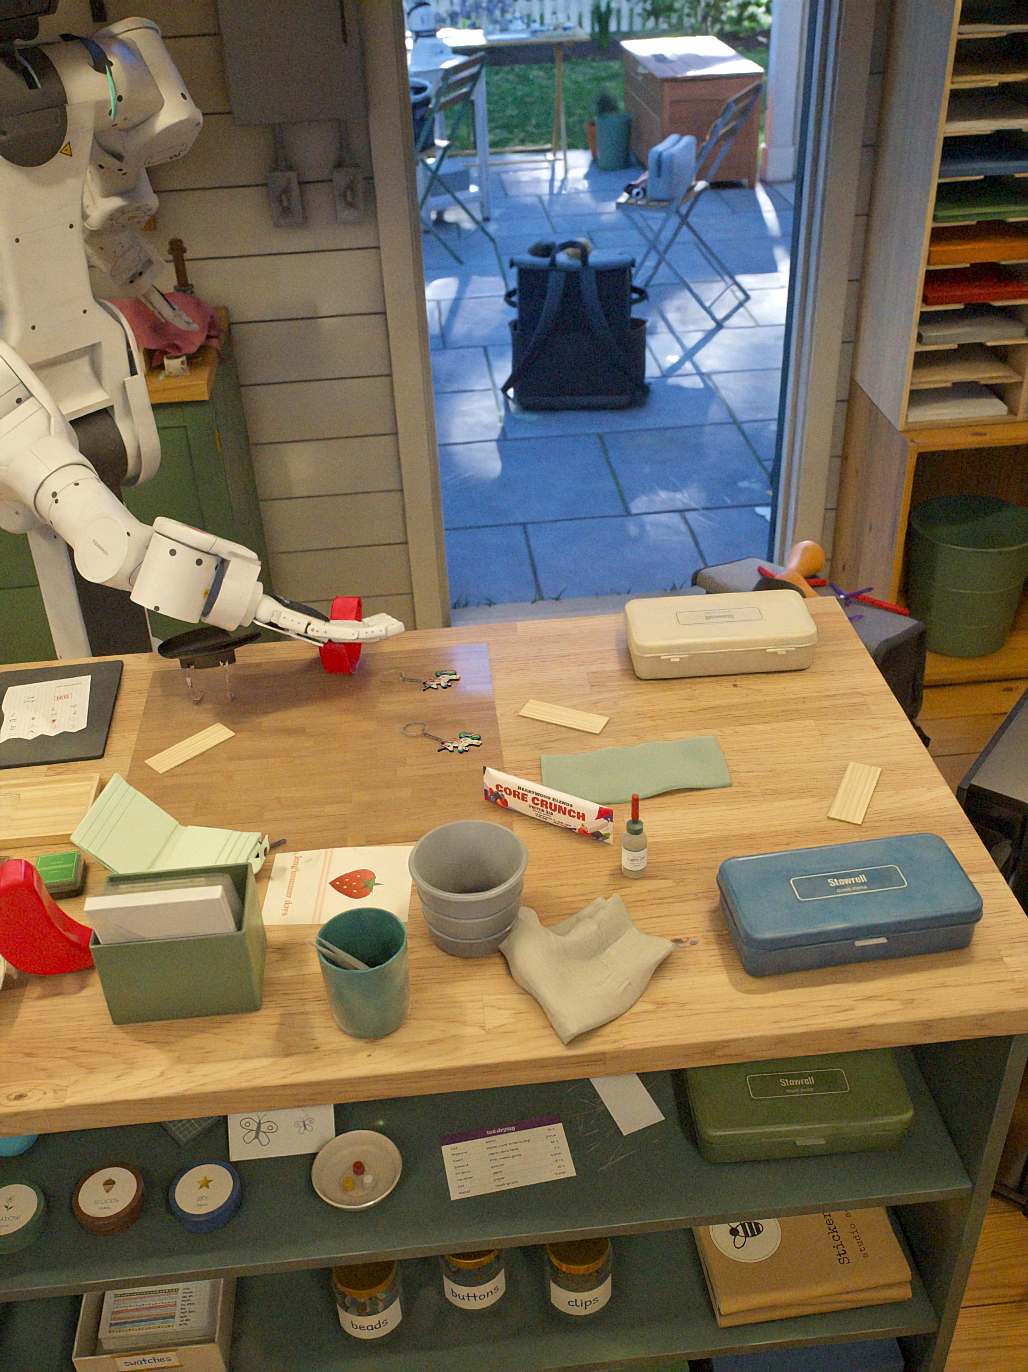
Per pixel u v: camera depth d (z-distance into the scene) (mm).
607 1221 1270
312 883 1275
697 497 3933
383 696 1538
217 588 1469
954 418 2762
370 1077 1082
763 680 1536
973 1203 1295
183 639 1541
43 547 1833
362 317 2844
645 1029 1107
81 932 1190
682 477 4053
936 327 2687
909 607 3152
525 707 1504
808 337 2966
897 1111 1298
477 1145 1348
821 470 3135
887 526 2862
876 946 1144
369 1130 1369
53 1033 1130
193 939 1087
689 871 1268
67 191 1569
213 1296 1451
